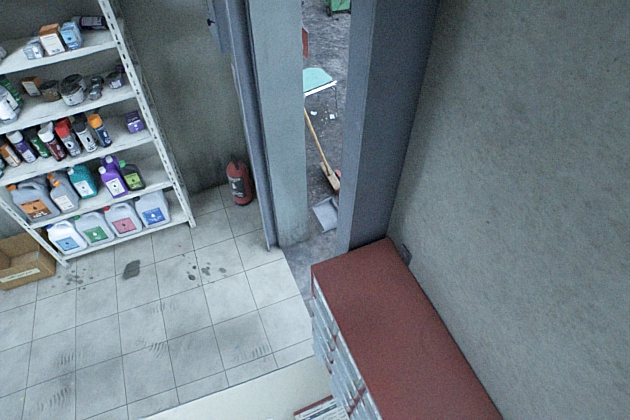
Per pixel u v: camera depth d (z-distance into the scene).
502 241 0.393
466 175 0.423
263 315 2.165
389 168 0.552
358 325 0.579
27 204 1.873
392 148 0.519
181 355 1.985
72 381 1.851
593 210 0.270
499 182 0.372
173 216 2.513
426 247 0.571
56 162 1.792
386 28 0.365
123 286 2.269
